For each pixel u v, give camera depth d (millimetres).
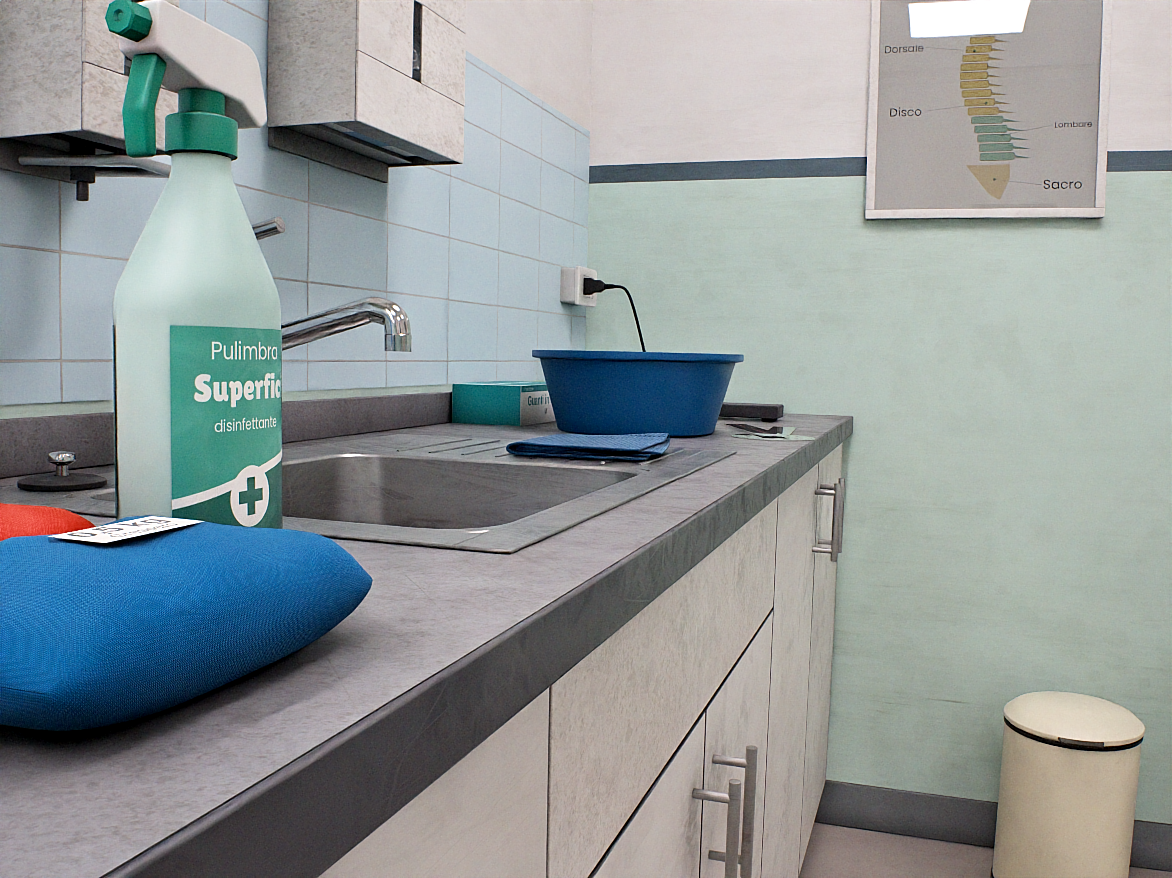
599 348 2337
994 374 2073
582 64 2237
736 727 1082
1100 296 1998
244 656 332
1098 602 2040
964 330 2085
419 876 398
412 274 1562
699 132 2228
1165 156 1940
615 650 640
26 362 896
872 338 2145
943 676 2149
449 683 370
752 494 979
